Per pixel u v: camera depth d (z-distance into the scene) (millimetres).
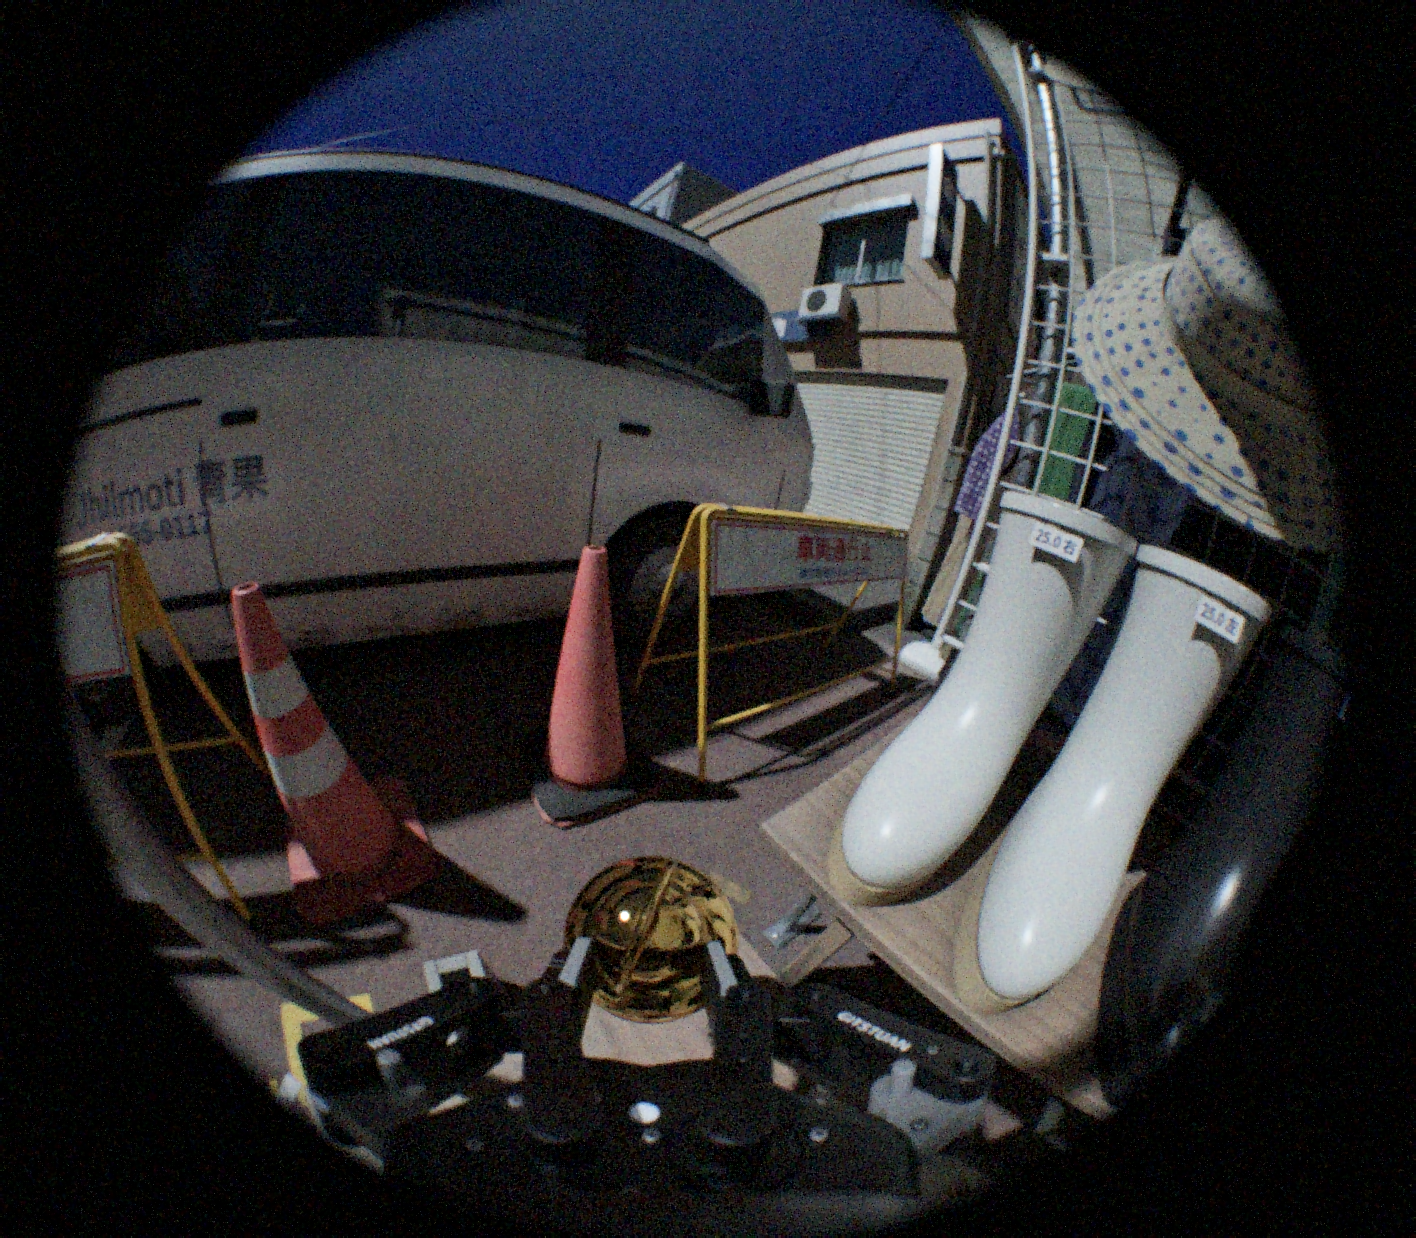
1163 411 148
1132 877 197
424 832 750
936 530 2483
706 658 1060
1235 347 70
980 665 258
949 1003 142
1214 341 85
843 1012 63
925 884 226
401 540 997
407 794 826
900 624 1761
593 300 1096
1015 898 156
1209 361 97
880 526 1521
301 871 504
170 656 550
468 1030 54
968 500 765
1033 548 218
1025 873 165
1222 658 113
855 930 204
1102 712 196
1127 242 486
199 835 292
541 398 1091
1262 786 78
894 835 204
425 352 833
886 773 247
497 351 966
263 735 423
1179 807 235
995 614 252
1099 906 124
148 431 329
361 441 808
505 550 1227
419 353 822
